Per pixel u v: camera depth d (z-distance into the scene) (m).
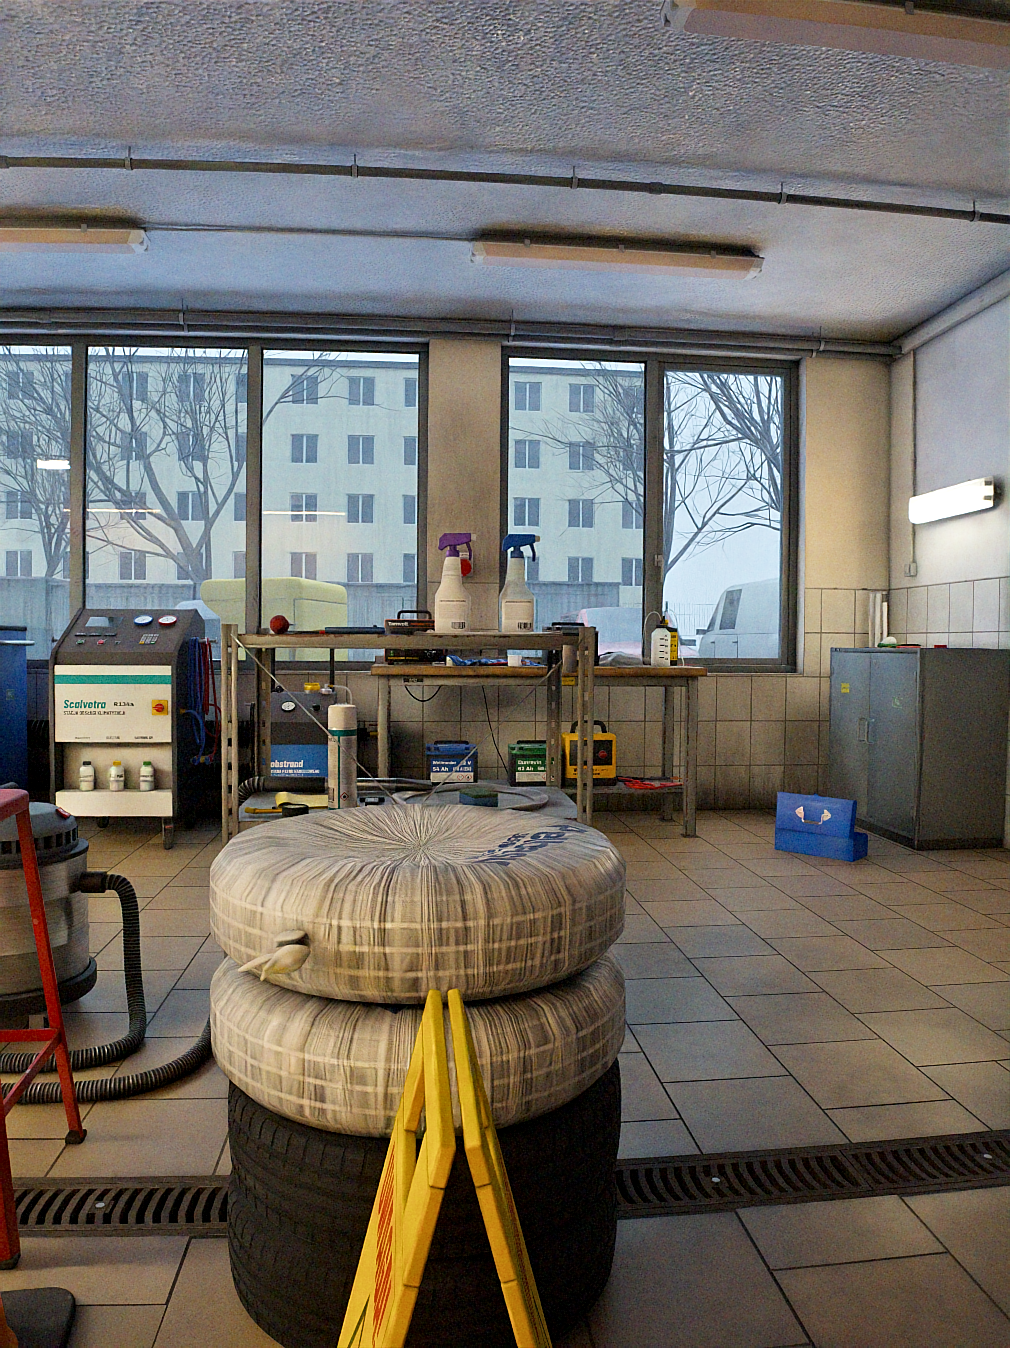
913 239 3.722
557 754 2.467
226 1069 1.132
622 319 4.772
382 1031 1.036
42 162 3.014
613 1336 1.145
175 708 3.892
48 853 2.038
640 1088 1.834
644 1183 1.498
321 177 3.293
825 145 3.022
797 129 2.930
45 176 3.238
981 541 4.226
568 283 4.295
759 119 2.880
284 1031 1.062
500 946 1.043
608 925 1.168
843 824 3.809
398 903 1.030
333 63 2.611
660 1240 1.345
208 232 3.690
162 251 3.921
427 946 1.022
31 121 2.874
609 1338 1.142
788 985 2.402
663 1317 1.180
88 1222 1.455
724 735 5.013
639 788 4.312
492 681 4.189
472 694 4.869
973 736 4.003
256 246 3.885
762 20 2.250
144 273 4.159
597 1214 1.188
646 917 3.019
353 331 4.643
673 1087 1.838
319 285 4.330
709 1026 2.141
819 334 4.936
